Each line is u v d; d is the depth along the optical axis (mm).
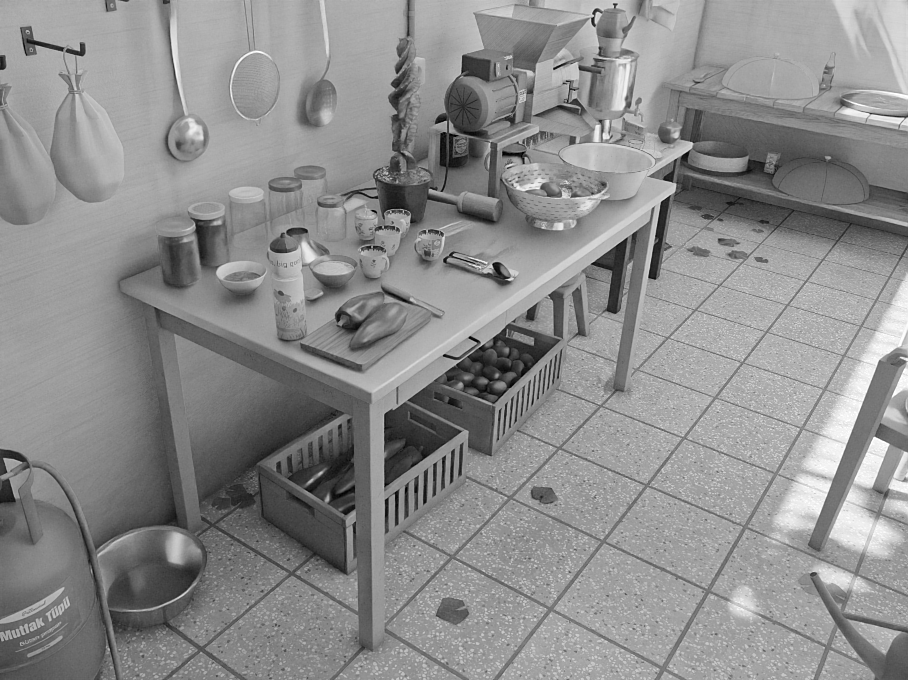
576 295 3231
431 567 2228
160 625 2031
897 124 3688
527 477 2564
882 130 3767
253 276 1914
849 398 3014
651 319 3475
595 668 1970
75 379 1931
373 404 1643
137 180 1902
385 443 2516
